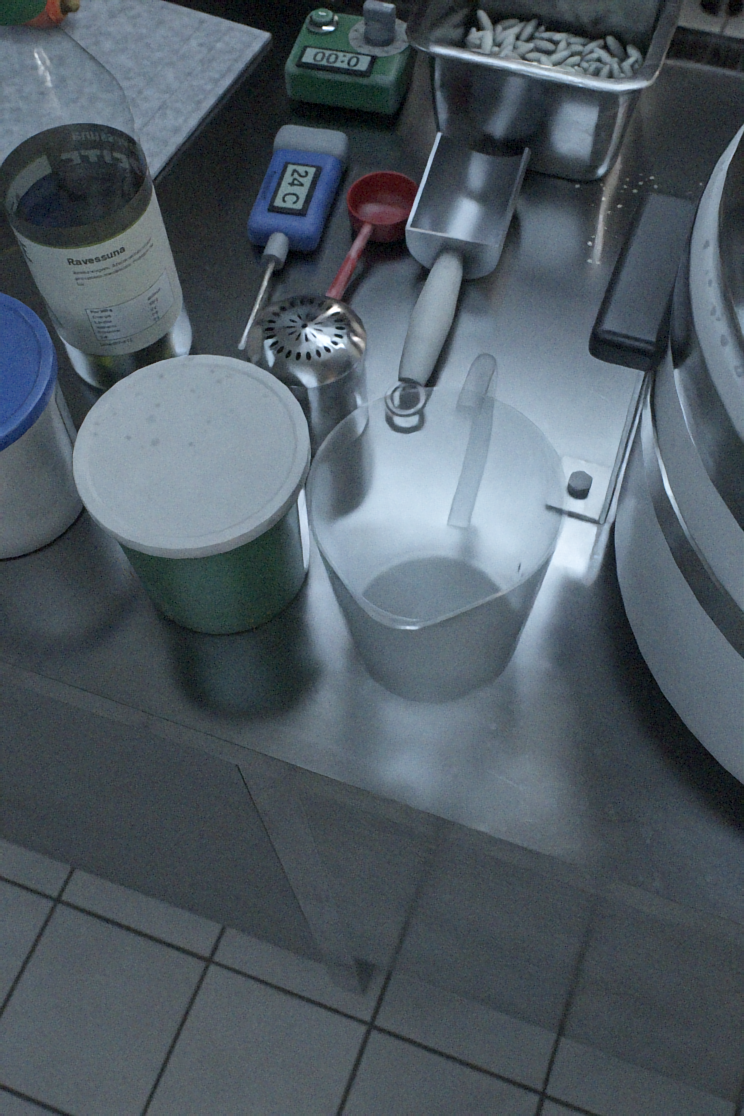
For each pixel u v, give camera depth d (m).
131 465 0.572
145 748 0.713
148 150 0.853
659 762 0.610
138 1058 1.371
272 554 0.596
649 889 0.576
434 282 0.744
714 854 0.584
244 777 0.685
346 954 1.145
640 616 0.591
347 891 0.868
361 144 0.857
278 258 0.779
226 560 0.573
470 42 0.845
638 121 0.862
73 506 0.686
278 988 1.407
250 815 0.767
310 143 0.820
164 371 0.601
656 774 0.606
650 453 0.526
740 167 0.457
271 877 0.933
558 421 0.724
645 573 0.567
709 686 0.537
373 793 0.606
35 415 0.595
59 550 0.686
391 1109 1.335
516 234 0.807
